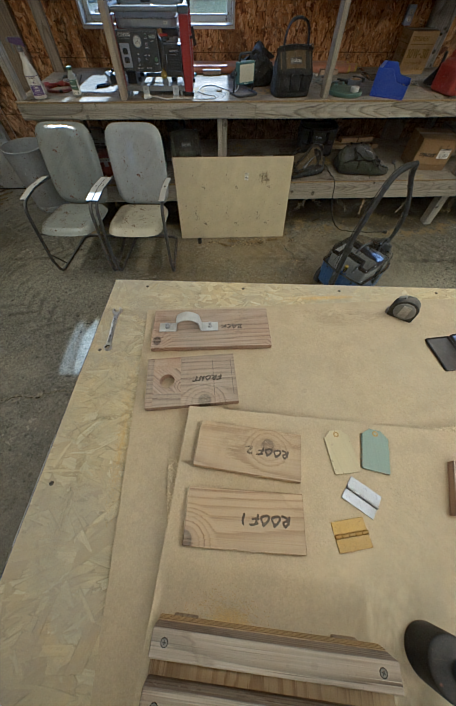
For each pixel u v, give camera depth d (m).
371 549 0.457
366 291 0.862
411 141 2.461
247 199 2.399
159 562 0.465
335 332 0.752
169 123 2.481
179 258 2.455
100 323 0.781
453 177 2.396
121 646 0.409
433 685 0.341
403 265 2.420
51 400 1.669
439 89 1.960
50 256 2.147
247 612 0.411
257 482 0.513
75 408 0.634
